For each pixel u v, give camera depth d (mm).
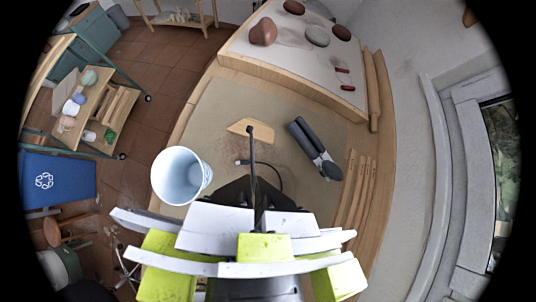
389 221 277
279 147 286
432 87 201
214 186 247
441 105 208
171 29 1085
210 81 269
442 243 132
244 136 272
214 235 55
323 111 342
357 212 327
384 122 372
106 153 661
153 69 999
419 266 142
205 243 50
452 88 172
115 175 813
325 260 60
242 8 969
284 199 104
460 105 148
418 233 185
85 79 362
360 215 326
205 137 254
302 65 293
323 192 297
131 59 930
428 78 209
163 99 1008
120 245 697
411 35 251
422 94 242
